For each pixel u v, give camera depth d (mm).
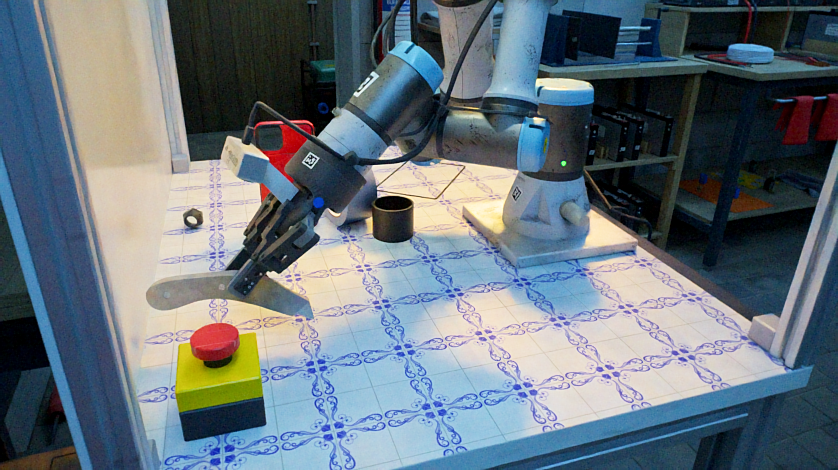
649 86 2763
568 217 786
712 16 2806
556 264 783
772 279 2473
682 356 602
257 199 979
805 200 2723
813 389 1832
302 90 4471
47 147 297
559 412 525
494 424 510
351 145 575
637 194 2886
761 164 3209
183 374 483
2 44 279
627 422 533
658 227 2659
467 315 667
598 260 795
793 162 3250
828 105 2266
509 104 619
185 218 852
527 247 791
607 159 2433
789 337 589
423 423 510
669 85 2879
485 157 638
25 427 1574
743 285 2425
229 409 485
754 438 640
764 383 576
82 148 452
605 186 2722
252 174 525
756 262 2613
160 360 584
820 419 1709
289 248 548
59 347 341
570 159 787
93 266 329
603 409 529
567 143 776
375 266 771
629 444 566
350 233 862
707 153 3149
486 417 518
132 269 595
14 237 309
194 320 650
